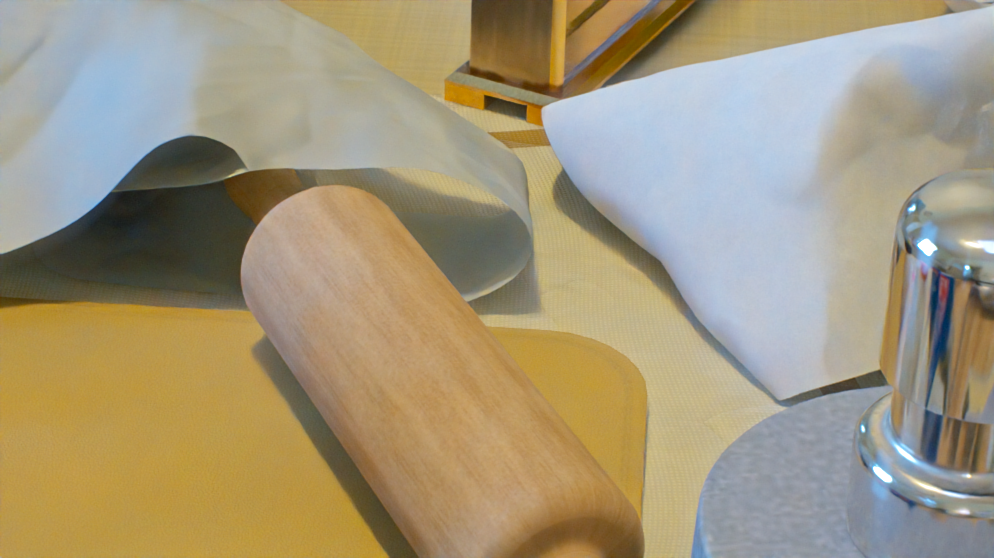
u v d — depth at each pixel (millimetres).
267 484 567
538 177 695
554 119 666
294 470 572
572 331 630
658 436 592
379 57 755
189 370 605
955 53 615
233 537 550
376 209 594
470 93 725
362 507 560
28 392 596
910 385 343
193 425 586
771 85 628
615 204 650
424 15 780
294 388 599
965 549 349
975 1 726
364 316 554
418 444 521
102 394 596
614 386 603
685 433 593
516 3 709
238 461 574
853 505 361
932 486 348
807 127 616
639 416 592
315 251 577
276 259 584
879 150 618
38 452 575
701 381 612
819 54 628
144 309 627
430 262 580
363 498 563
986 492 347
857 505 360
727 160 624
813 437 386
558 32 707
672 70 653
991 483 348
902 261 338
